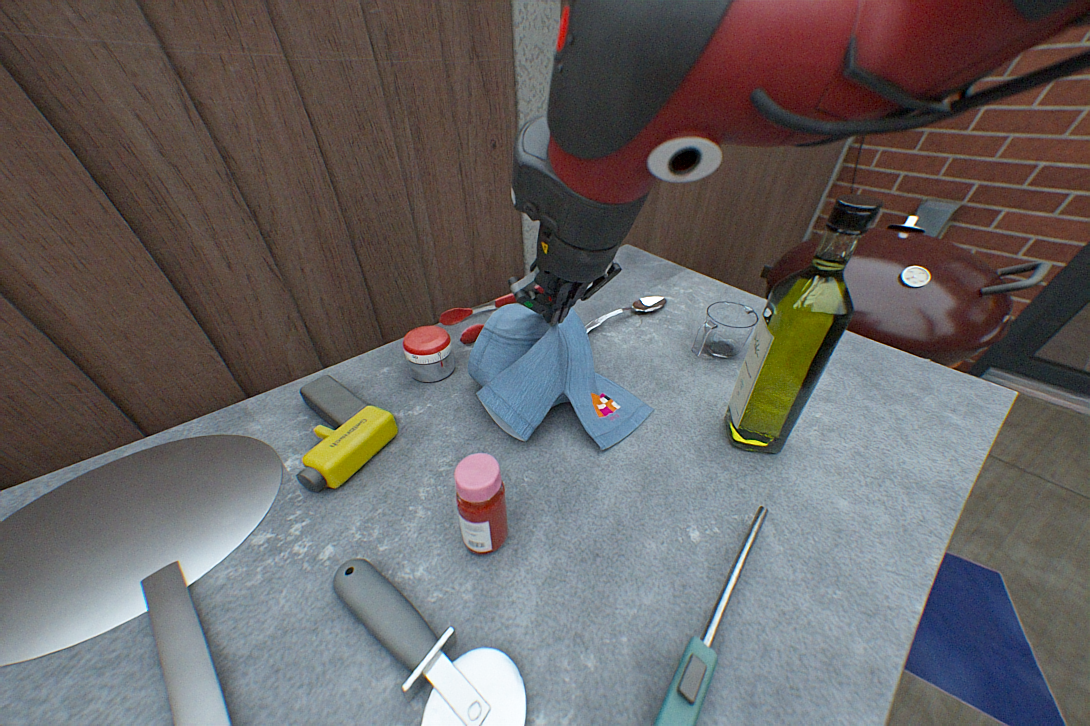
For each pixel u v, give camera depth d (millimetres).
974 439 566
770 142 283
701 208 1387
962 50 221
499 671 346
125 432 610
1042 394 2013
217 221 566
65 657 374
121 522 450
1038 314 1885
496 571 410
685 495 480
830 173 2035
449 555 421
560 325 585
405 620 362
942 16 220
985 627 1280
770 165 1584
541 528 443
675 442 537
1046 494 1624
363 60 591
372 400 578
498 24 697
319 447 470
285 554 423
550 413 568
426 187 722
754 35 230
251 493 470
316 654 365
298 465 498
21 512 462
